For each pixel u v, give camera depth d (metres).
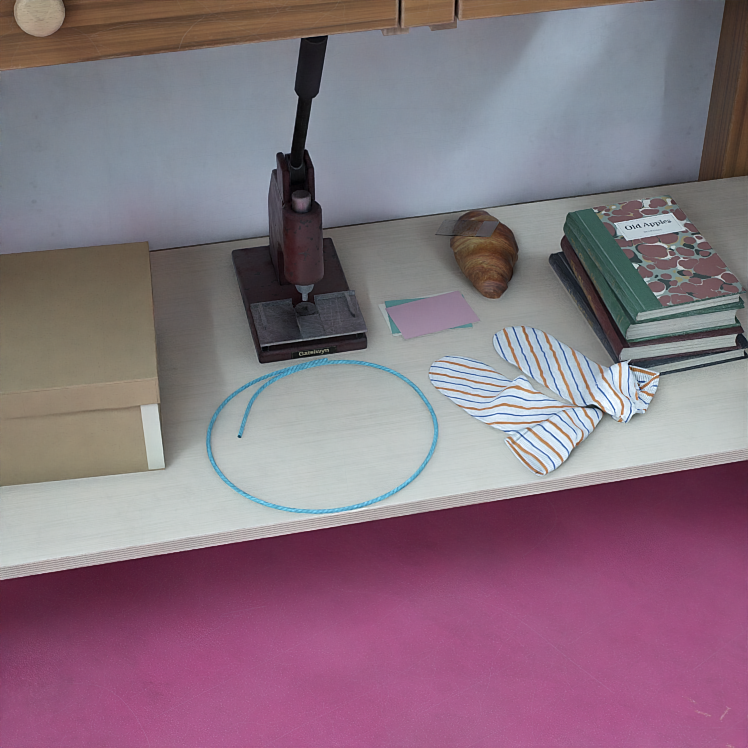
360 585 1.691
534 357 1.668
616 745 1.526
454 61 1.896
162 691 1.580
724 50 1.887
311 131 1.915
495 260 1.758
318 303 1.695
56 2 1.005
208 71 1.832
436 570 1.707
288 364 1.668
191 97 1.849
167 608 1.666
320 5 1.080
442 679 1.590
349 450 1.563
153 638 1.634
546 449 1.546
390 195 2.001
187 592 1.684
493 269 1.753
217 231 1.977
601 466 1.543
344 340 1.674
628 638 1.631
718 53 1.906
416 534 1.750
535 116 1.973
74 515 1.493
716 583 1.690
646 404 1.604
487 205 2.045
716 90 1.928
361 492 1.516
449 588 1.687
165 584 1.693
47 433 1.489
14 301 1.554
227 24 1.074
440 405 1.615
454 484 1.524
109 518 1.490
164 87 1.833
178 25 1.066
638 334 1.627
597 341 1.696
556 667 1.602
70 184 1.887
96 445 1.508
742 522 1.762
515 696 1.573
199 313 1.738
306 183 1.608
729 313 1.638
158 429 1.507
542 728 1.542
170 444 1.571
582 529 1.755
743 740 1.529
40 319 1.531
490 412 1.596
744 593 1.679
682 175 2.084
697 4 1.920
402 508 1.510
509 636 1.634
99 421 1.489
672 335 1.635
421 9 1.101
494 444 1.569
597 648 1.621
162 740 1.533
